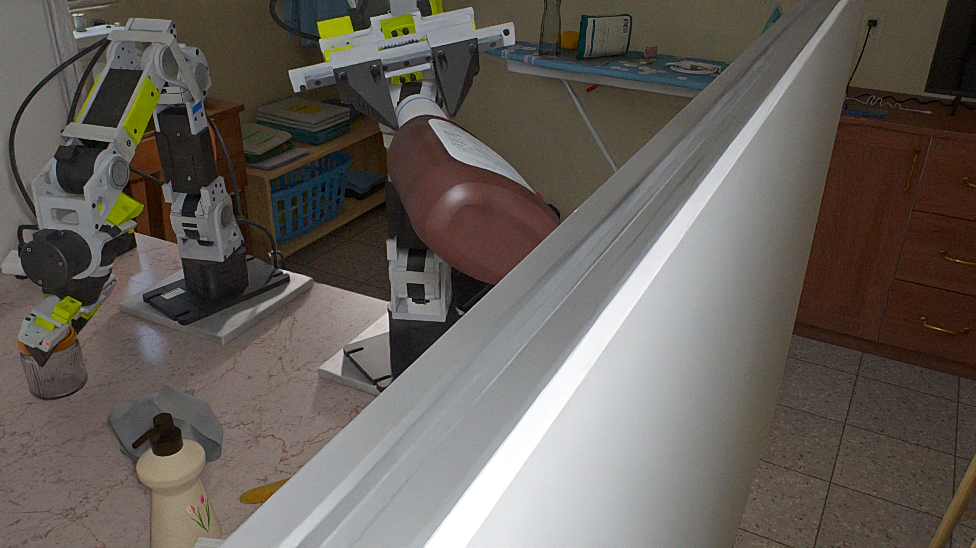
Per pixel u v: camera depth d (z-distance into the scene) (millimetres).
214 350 1253
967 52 2524
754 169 359
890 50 2765
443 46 710
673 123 344
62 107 1524
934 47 2700
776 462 2321
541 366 179
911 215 2563
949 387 2666
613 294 211
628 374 218
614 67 2891
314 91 3780
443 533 135
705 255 290
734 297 398
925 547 2043
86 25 2696
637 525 286
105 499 964
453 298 2871
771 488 2225
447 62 706
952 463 2330
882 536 2074
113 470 1009
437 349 185
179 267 1499
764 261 499
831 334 2876
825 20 571
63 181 1005
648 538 317
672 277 243
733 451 612
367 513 148
